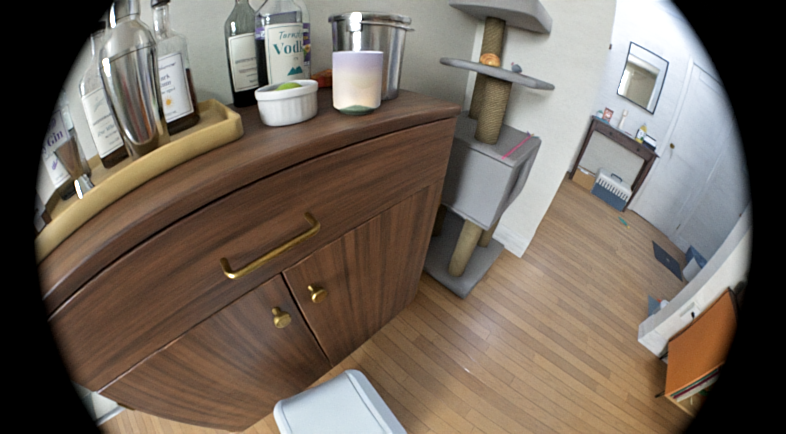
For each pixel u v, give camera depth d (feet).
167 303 0.603
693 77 2.352
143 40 0.338
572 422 2.001
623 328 3.047
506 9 1.630
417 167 1.407
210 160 0.678
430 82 2.898
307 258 1.111
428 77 2.814
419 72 2.648
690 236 4.482
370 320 2.213
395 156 1.200
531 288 3.850
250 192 0.717
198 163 0.664
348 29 0.932
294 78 1.047
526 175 3.216
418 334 3.192
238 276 0.703
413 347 3.040
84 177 0.386
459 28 2.618
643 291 3.673
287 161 0.762
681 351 1.636
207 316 0.781
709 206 3.466
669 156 4.478
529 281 3.969
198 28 0.866
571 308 3.500
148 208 0.470
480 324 3.331
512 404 2.375
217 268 0.740
